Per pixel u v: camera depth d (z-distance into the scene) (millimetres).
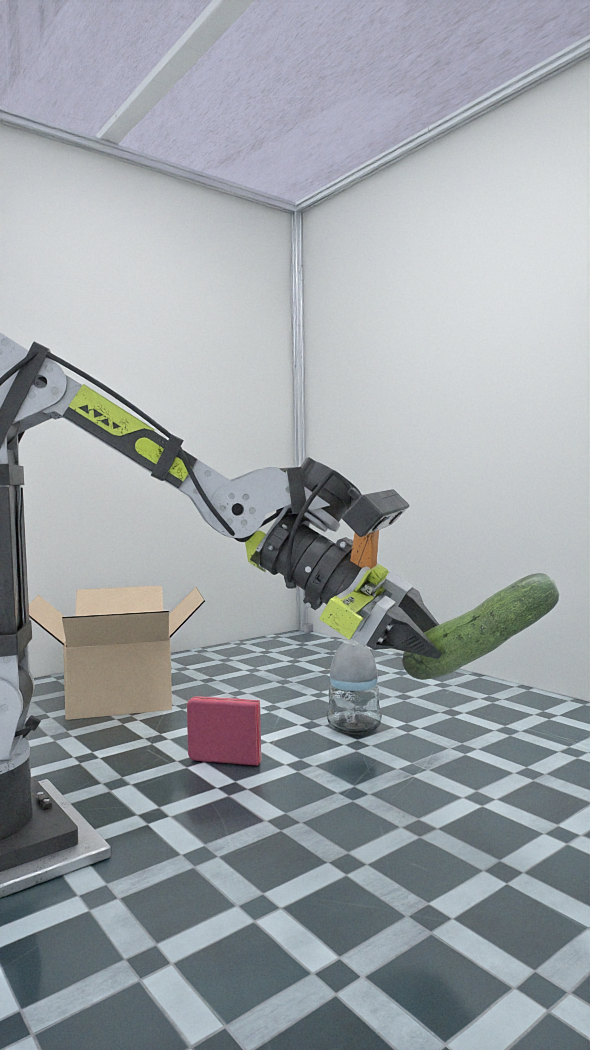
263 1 1845
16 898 548
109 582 1278
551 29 1189
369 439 1377
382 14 1503
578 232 1003
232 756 804
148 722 958
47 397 584
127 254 1281
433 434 1242
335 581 629
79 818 656
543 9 1199
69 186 1208
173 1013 425
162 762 817
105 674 984
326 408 1481
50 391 584
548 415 1055
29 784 625
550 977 451
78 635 951
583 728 911
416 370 1268
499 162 1106
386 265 1318
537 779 755
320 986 446
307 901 538
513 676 1126
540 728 913
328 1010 426
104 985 450
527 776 763
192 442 1382
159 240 1321
